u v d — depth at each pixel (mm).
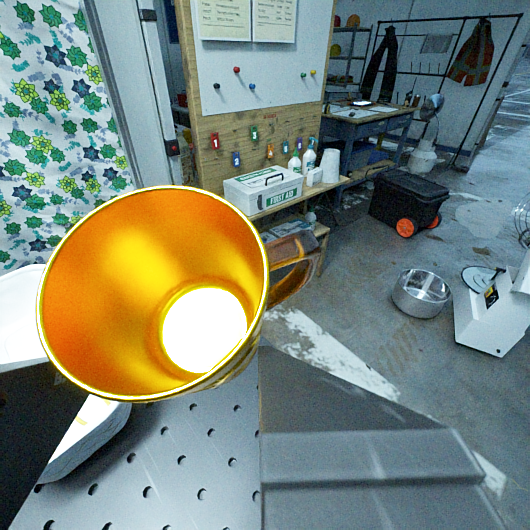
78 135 585
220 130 1174
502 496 1038
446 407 1295
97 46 512
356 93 3843
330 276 2030
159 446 400
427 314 1672
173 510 345
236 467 382
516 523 979
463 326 1488
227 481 369
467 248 2349
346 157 2561
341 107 2827
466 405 1304
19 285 542
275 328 1644
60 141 564
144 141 1180
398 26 4046
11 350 511
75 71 533
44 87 512
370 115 2537
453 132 4045
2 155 523
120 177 676
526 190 3366
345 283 1972
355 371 1432
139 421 426
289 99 1335
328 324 1675
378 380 1395
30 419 82
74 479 368
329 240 2413
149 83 927
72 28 501
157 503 350
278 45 1159
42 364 87
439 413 1273
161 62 888
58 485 363
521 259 2236
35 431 84
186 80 1028
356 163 3047
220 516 341
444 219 2749
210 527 333
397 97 4180
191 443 404
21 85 488
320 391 51
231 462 396
